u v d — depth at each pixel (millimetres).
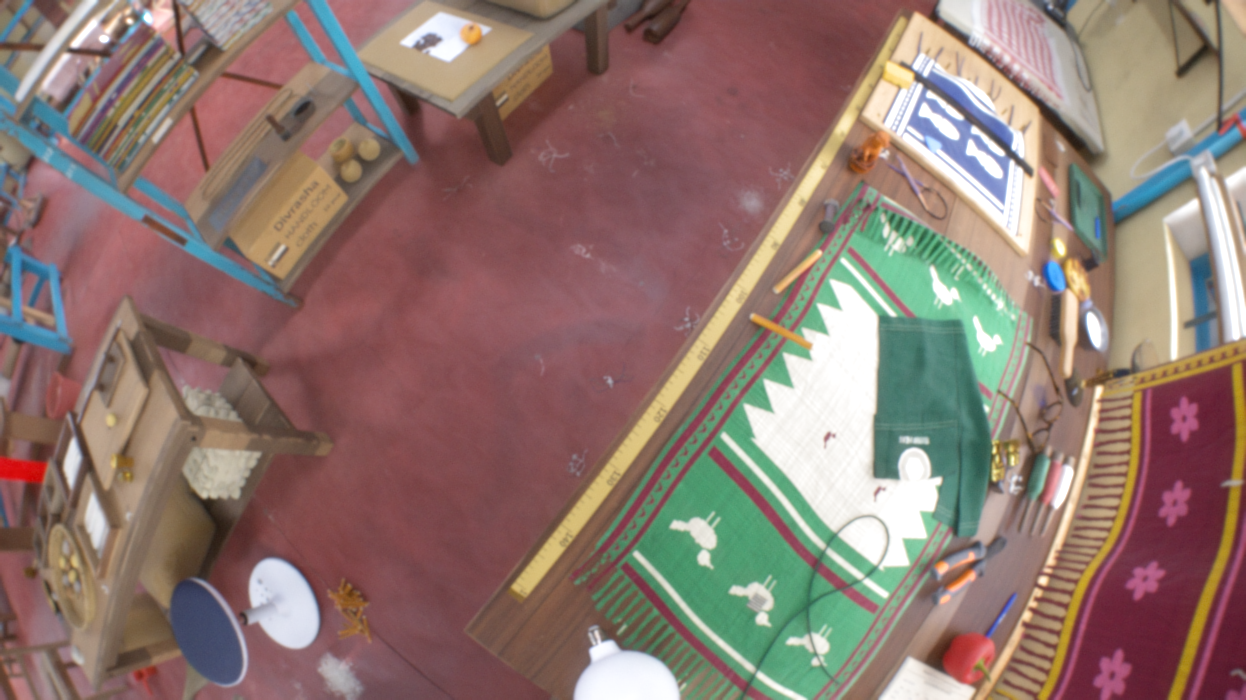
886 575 488
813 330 574
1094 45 816
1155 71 445
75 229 1743
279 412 1179
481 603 1215
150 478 633
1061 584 446
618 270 1460
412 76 1196
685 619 490
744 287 591
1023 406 534
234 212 991
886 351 562
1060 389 536
